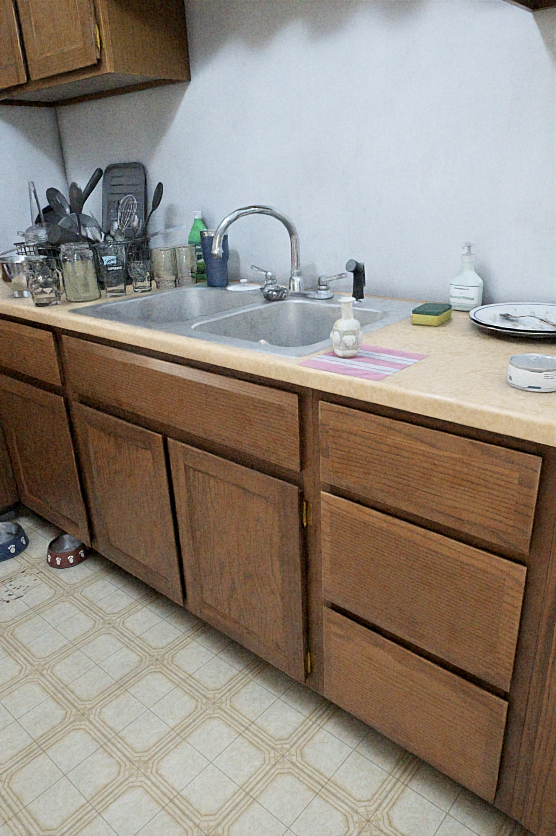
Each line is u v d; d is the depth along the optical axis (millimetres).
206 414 1335
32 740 1441
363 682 1260
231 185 1924
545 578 924
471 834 1196
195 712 1497
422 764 1341
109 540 1879
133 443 1587
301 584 1300
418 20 1385
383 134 1528
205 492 1442
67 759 1389
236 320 1543
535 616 957
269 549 1344
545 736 992
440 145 1441
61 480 1979
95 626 1802
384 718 1251
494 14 1278
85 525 1948
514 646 984
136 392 1498
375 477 1061
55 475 1999
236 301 1818
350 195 1647
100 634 1769
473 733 1097
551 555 905
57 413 1828
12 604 1913
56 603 1909
